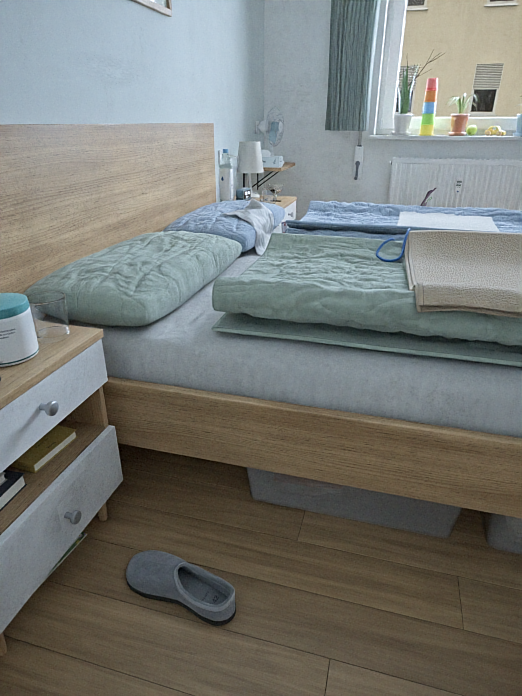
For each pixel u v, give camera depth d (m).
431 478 1.056
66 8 1.413
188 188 2.276
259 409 1.104
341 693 0.914
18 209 1.268
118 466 1.239
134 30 1.765
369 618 1.052
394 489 1.095
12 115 1.268
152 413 1.198
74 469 1.053
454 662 0.967
